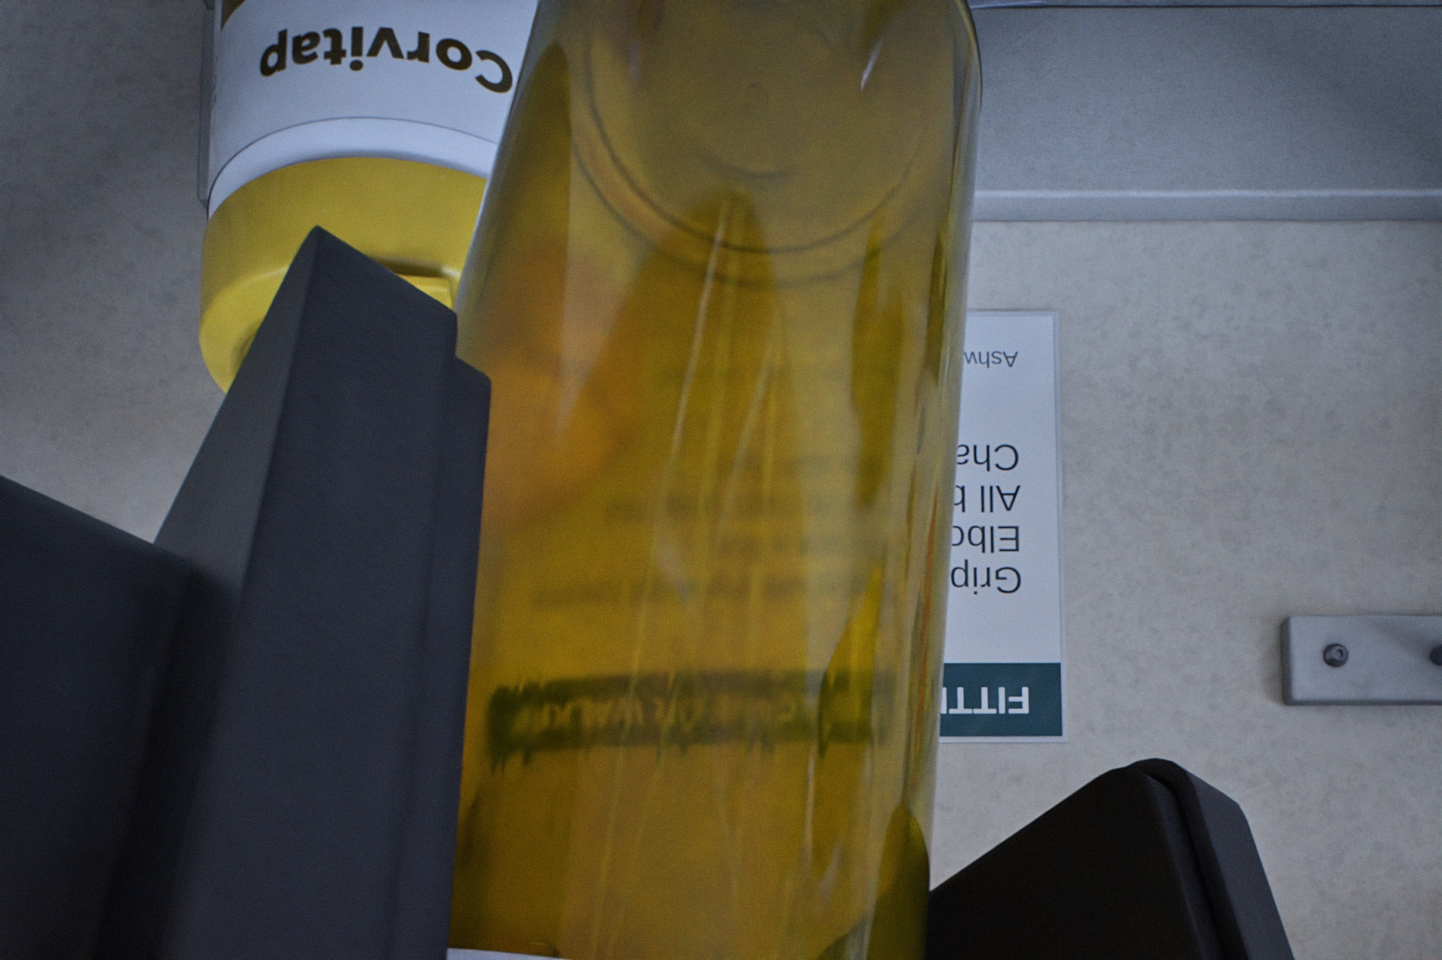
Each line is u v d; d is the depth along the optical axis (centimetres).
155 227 45.4
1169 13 44.4
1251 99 44.1
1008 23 44.4
